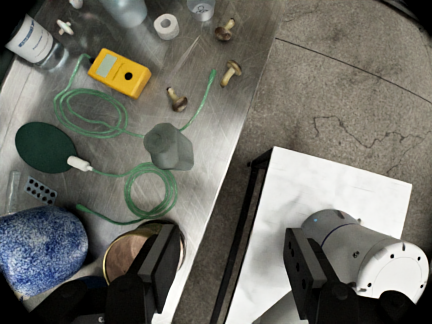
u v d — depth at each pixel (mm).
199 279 1261
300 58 1339
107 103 468
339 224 501
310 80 1325
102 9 489
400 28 1329
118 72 441
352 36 1338
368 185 602
